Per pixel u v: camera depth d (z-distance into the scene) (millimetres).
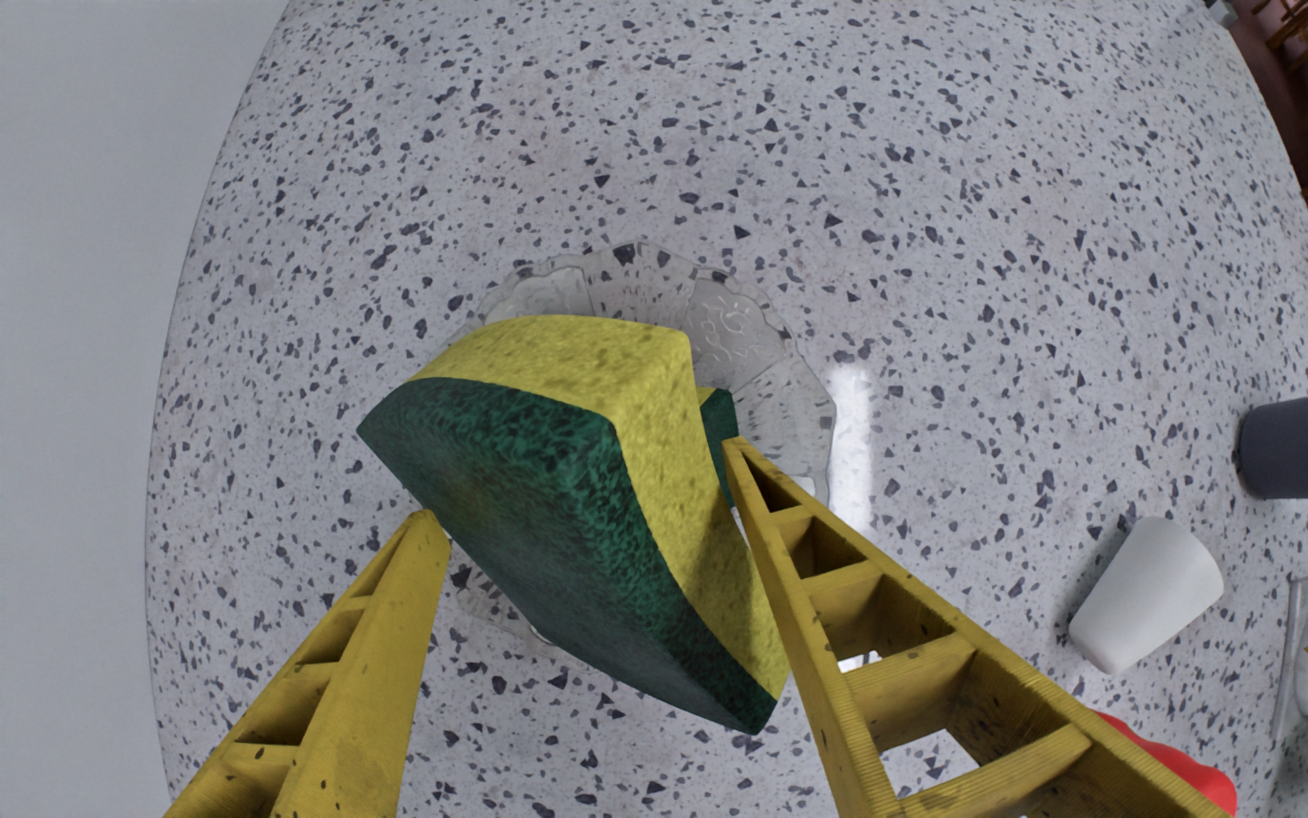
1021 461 305
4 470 201
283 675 56
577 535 59
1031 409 310
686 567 77
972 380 316
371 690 59
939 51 361
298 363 349
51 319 241
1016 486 302
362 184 371
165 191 340
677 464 72
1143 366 307
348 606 69
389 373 342
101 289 287
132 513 323
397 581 75
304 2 429
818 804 277
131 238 311
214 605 322
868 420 317
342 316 352
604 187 354
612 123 363
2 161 175
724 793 283
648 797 285
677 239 344
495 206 357
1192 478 290
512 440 55
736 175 349
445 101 379
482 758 295
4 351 201
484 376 67
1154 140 338
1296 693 229
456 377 70
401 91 386
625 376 60
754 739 288
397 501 327
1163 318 312
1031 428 308
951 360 319
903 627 53
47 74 190
